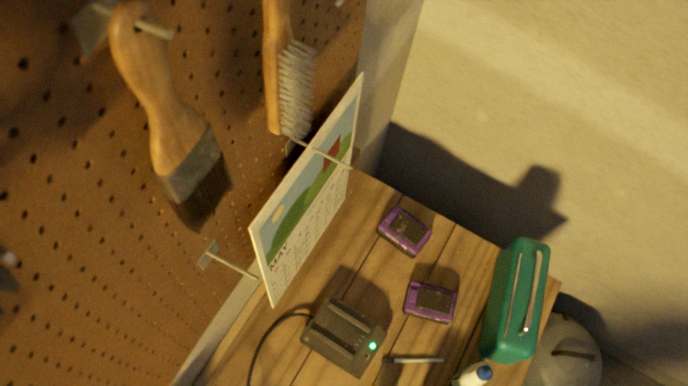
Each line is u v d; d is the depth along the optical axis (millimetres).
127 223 375
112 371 474
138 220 389
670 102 977
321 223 954
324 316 1031
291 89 417
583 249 1571
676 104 973
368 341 1033
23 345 296
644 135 1082
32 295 286
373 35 836
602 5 874
